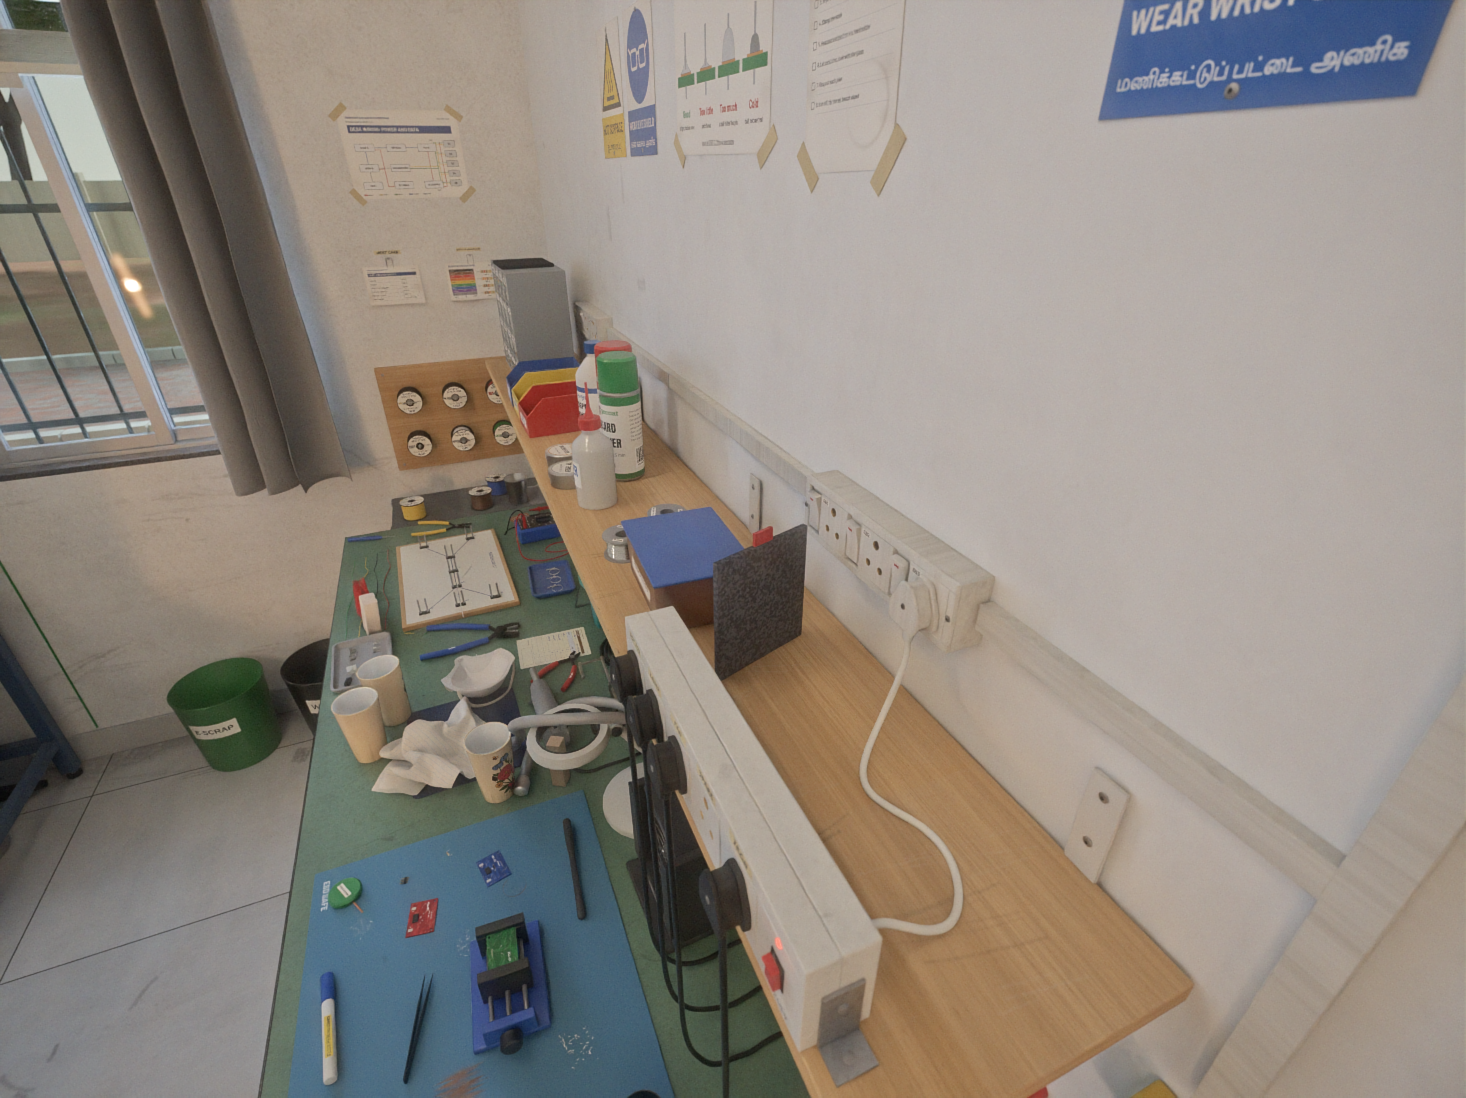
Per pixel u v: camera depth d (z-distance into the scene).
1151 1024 0.478
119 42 1.454
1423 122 0.267
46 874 1.848
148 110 1.521
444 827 1.080
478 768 1.075
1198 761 0.396
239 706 2.080
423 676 1.405
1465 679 0.276
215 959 1.647
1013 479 0.501
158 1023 1.523
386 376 2.061
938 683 0.636
